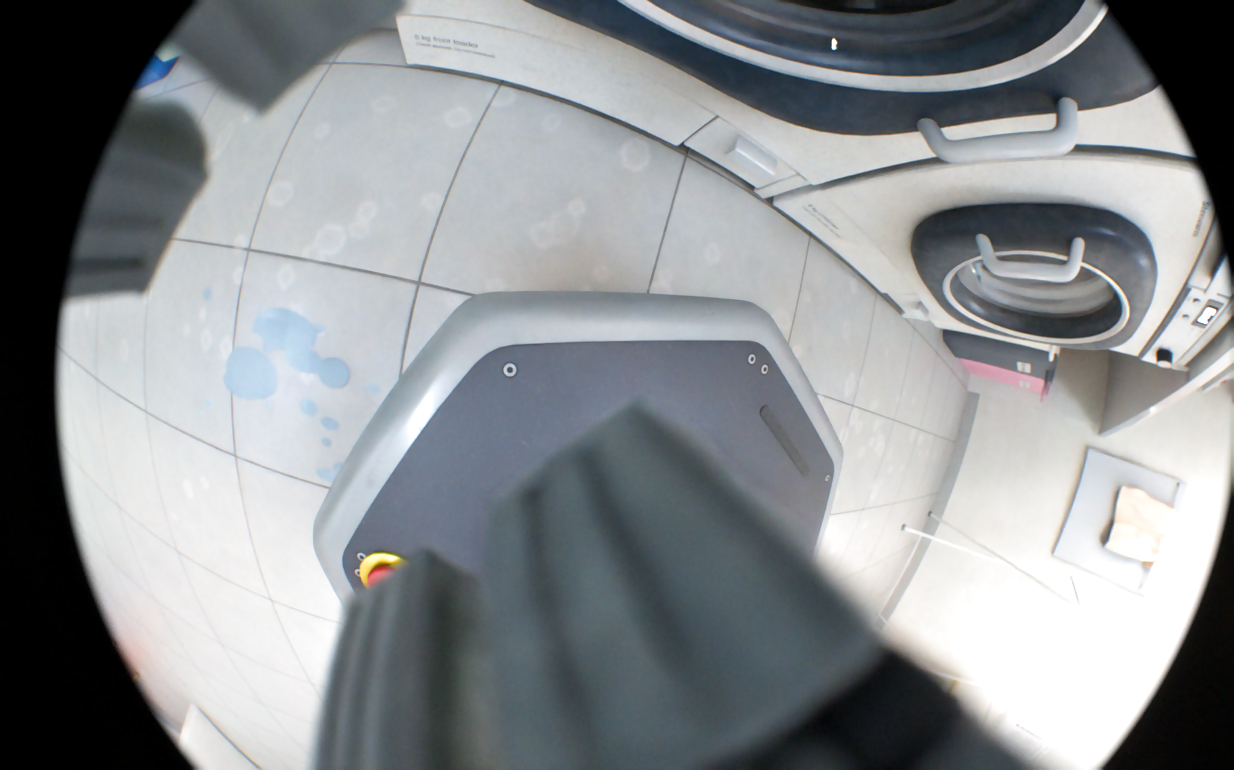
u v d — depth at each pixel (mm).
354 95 223
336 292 290
